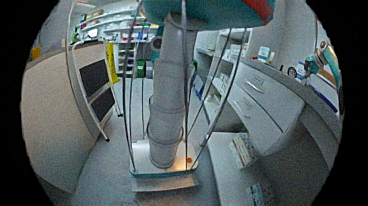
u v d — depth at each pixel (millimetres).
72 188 226
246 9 72
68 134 368
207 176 731
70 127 397
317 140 69
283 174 375
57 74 231
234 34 845
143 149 615
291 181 263
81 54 403
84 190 308
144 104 1431
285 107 201
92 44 480
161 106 310
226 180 539
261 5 54
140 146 628
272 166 528
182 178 587
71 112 413
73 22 1030
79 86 437
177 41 210
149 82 2119
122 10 1360
